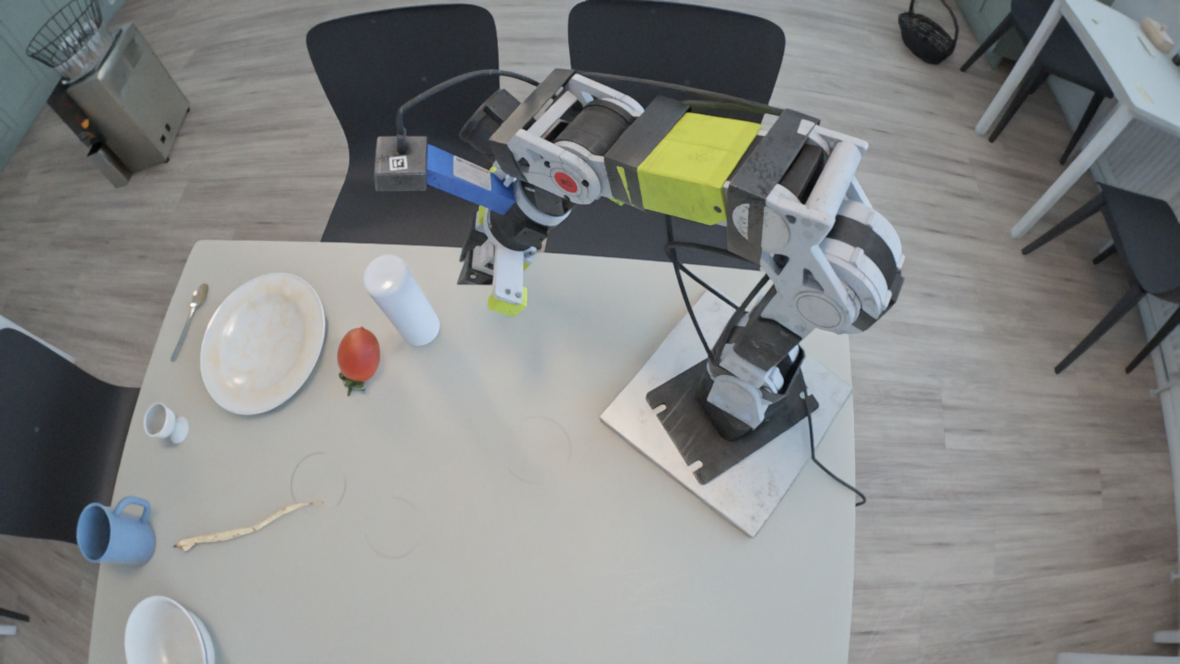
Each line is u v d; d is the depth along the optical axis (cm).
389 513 63.1
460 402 68.4
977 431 135.1
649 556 60.0
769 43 90.9
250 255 79.6
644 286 73.7
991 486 128.2
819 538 59.4
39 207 196.6
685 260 110.8
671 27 93.9
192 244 175.2
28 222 193.3
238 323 73.9
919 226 163.6
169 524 62.4
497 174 46.4
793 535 59.8
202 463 66.0
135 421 68.8
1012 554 119.6
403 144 40.8
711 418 63.2
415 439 66.7
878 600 119.6
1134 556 112.1
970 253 158.9
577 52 99.9
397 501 63.6
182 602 58.0
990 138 178.6
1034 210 146.6
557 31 208.3
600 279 74.4
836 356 68.5
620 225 115.4
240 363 71.3
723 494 61.2
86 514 54.2
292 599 58.7
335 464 65.7
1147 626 101.6
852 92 189.9
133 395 102.7
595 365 69.6
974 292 153.0
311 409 68.8
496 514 62.7
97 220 186.6
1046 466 128.4
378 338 72.5
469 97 110.6
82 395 91.2
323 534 62.1
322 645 56.4
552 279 74.8
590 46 98.9
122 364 156.7
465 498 63.6
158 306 165.3
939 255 158.9
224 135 198.1
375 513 63.1
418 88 109.7
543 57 201.4
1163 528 113.5
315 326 71.7
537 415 67.4
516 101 43.3
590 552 60.5
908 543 124.7
